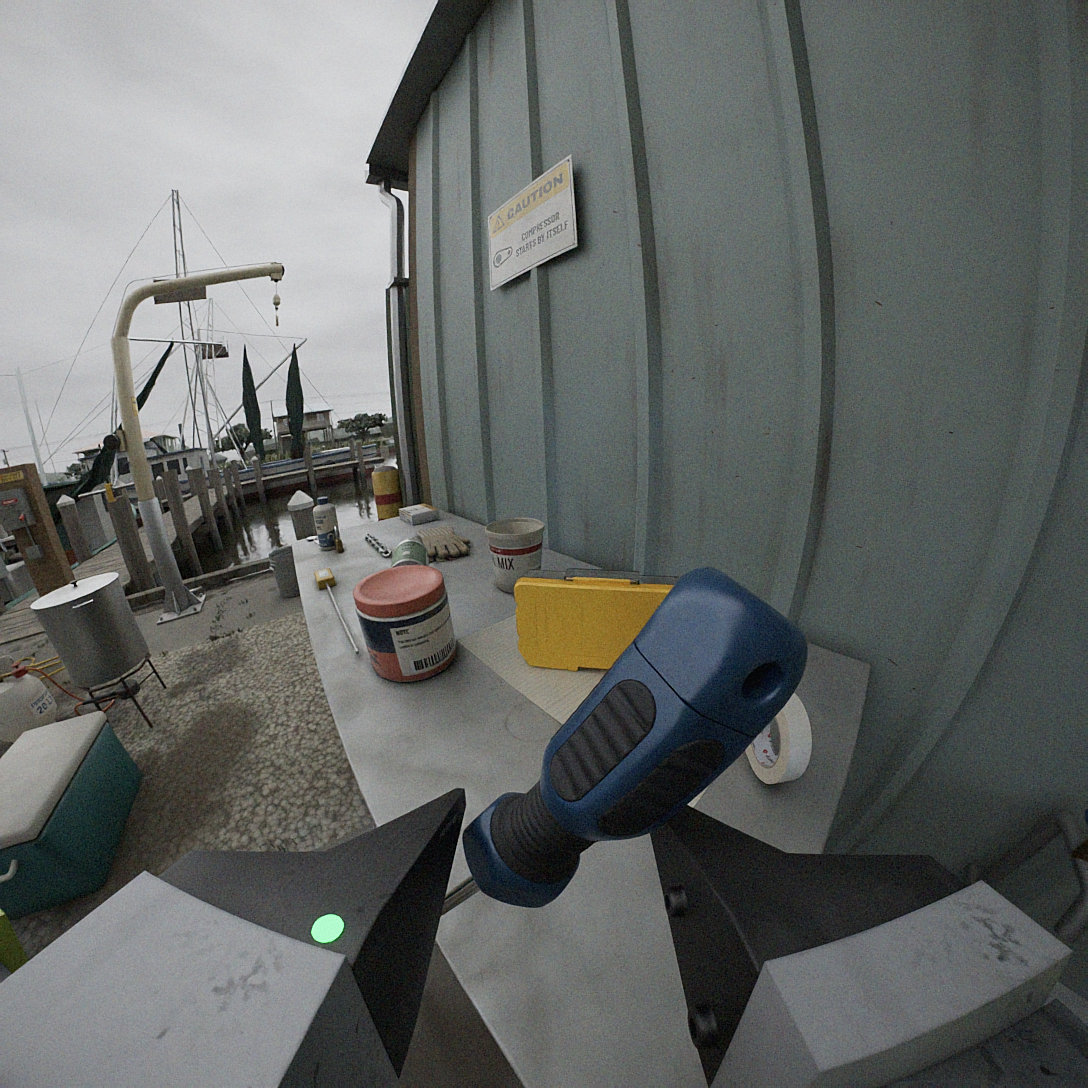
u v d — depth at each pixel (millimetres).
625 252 572
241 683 1507
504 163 720
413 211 1175
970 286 214
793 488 465
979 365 234
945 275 230
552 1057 100
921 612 345
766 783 272
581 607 448
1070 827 155
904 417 322
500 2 498
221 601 2420
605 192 549
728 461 552
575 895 202
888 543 373
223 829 765
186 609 2214
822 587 465
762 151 324
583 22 395
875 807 387
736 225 405
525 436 961
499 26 537
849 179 263
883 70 174
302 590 753
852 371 360
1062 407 170
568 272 693
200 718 1219
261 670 1633
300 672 1654
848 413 381
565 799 57
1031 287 168
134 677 1390
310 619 626
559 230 644
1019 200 146
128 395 1638
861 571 411
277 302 2208
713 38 278
